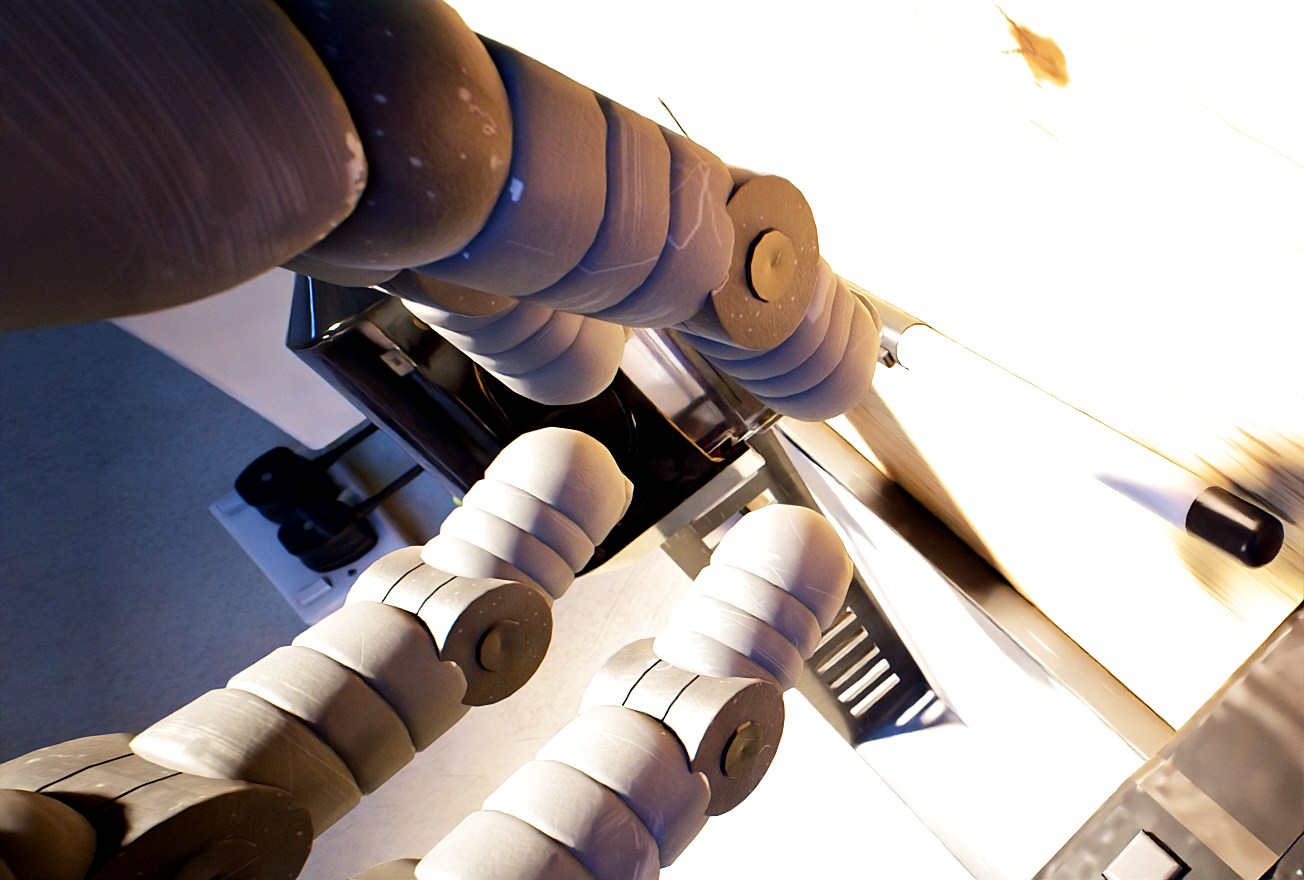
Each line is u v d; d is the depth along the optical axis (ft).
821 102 0.563
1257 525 0.488
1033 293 0.531
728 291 0.318
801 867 2.439
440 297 0.372
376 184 0.220
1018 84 0.412
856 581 1.751
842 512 1.336
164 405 3.167
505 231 0.249
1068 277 0.491
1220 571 0.605
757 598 0.403
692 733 0.375
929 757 2.114
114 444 3.120
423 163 0.224
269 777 0.374
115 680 2.809
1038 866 1.994
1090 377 0.551
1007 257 0.525
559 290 0.278
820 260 0.366
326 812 0.394
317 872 2.548
